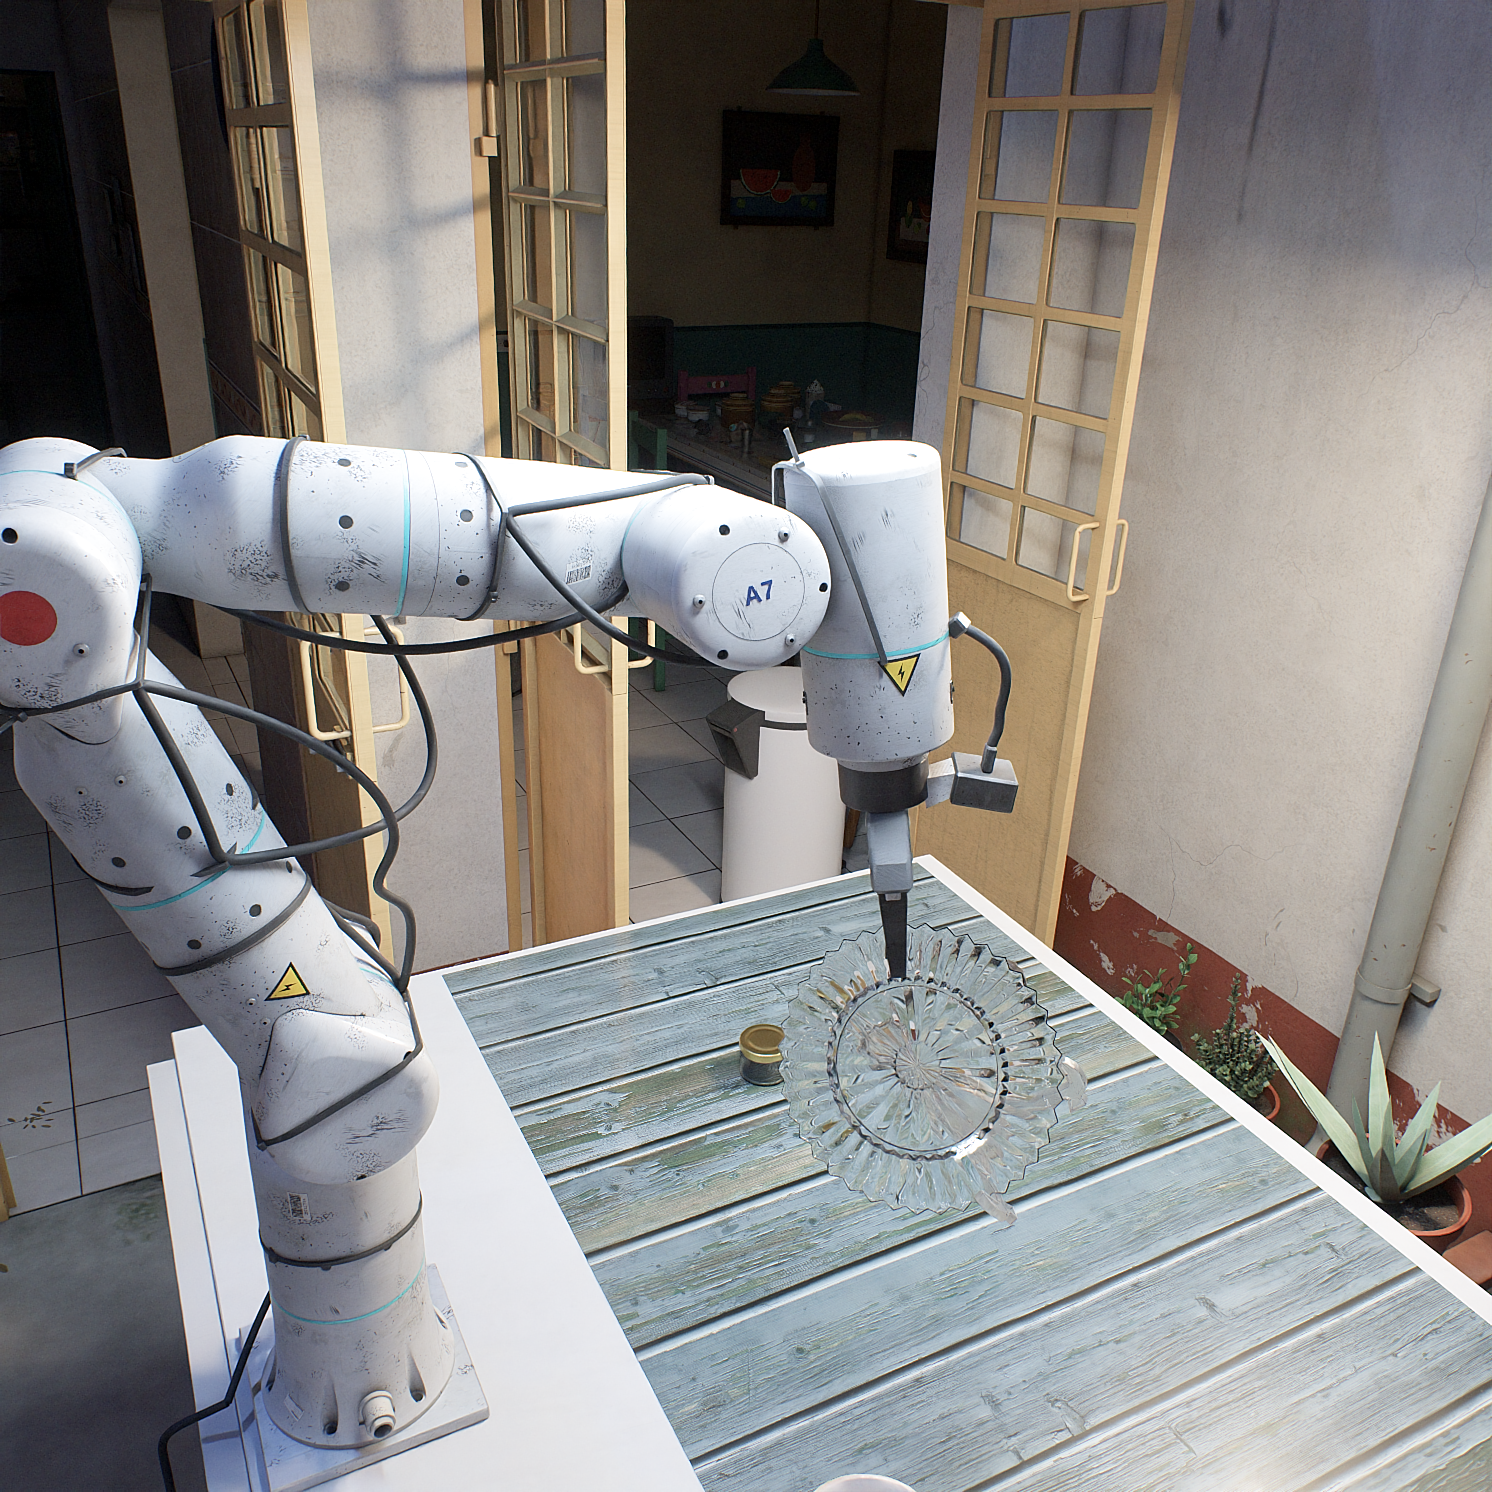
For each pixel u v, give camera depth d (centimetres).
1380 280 206.8
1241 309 231.2
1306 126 213.9
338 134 187.6
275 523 75.0
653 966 171.8
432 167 195.2
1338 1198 137.1
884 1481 83.1
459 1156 138.2
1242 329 231.7
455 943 248.3
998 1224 131.9
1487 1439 111.2
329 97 185.3
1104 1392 114.2
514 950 255.9
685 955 174.4
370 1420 103.4
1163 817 269.0
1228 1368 116.9
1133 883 280.2
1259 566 236.9
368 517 76.9
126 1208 232.5
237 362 274.5
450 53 190.6
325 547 76.3
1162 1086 152.9
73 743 71.0
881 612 79.8
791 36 563.4
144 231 421.1
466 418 211.7
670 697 461.9
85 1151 245.3
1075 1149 142.5
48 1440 190.8
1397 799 219.6
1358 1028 222.1
